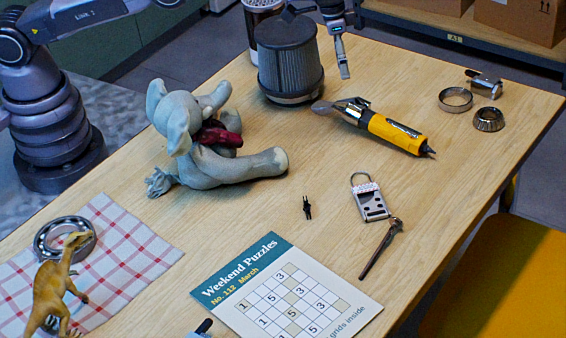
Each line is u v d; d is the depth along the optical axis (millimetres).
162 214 1460
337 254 1340
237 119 1589
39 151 1665
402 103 1633
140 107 1925
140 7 1451
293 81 1608
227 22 3383
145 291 1324
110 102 1955
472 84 1623
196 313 1277
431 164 1484
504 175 1441
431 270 1292
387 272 1298
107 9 1462
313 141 1572
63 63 2814
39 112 1609
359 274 1302
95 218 1469
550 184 2445
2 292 1355
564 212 2351
